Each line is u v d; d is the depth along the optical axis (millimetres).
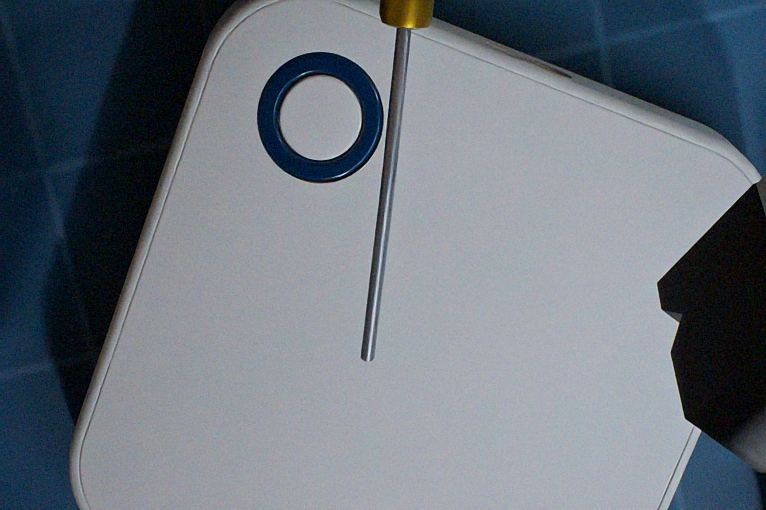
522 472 183
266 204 174
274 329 178
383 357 179
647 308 179
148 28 180
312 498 183
